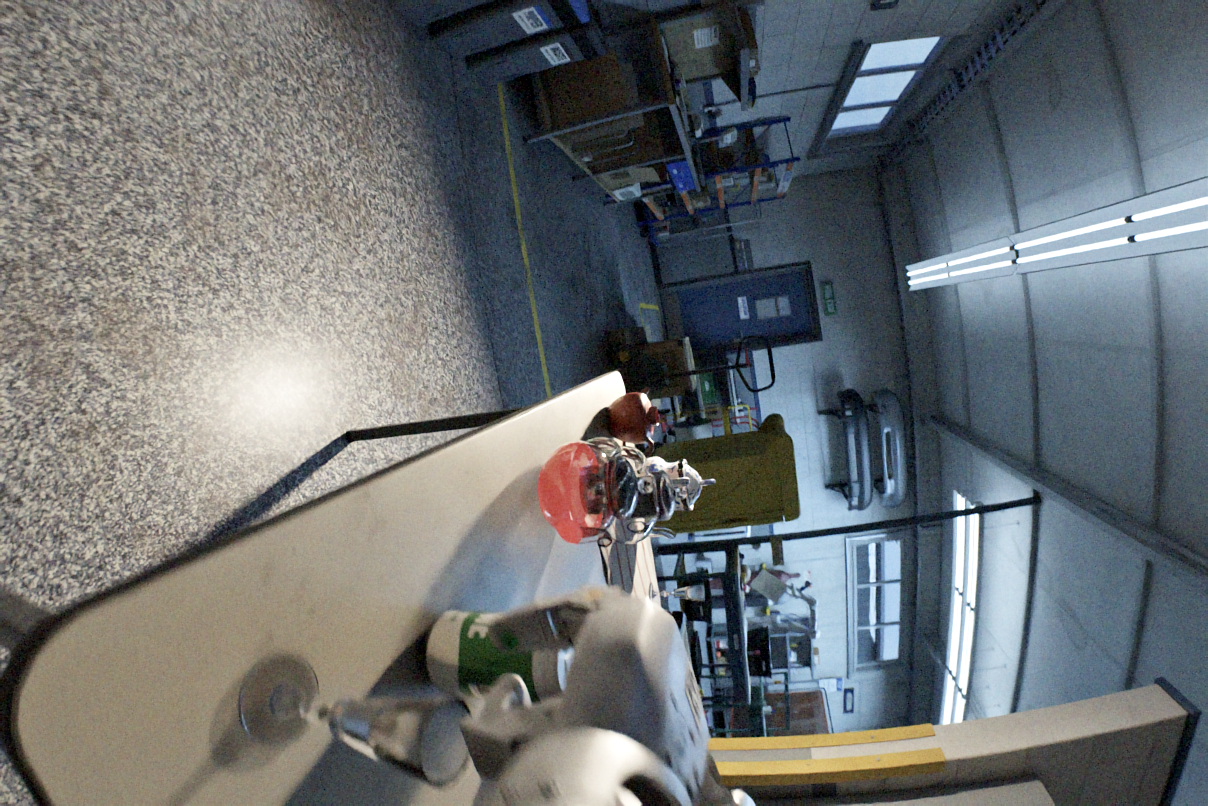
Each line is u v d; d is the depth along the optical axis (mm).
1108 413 2639
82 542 544
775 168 5681
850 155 5371
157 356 718
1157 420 2130
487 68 2084
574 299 3191
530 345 2418
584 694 146
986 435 4657
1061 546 3277
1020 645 3817
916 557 6231
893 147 4991
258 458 912
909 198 5788
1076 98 2348
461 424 1086
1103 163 2281
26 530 470
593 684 148
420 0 1497
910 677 6481
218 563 197
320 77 1162
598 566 734
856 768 1138
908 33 2653
